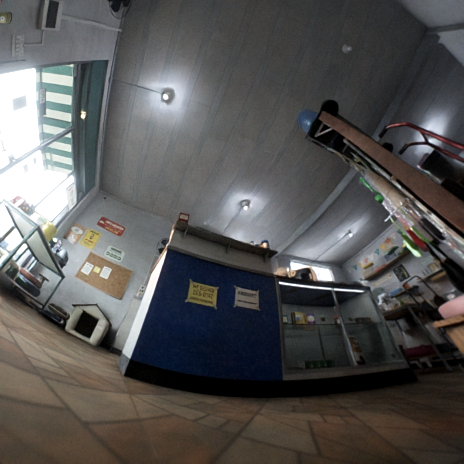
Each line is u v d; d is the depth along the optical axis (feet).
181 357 1.985
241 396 1.420
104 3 5.884
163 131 10.235
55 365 0.887
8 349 0.654
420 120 4.868
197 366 1.857
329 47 5.739
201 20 7.028
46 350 1.166
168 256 3.854
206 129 9.507
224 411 0.831
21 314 2.291
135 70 8.965
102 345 5.349
